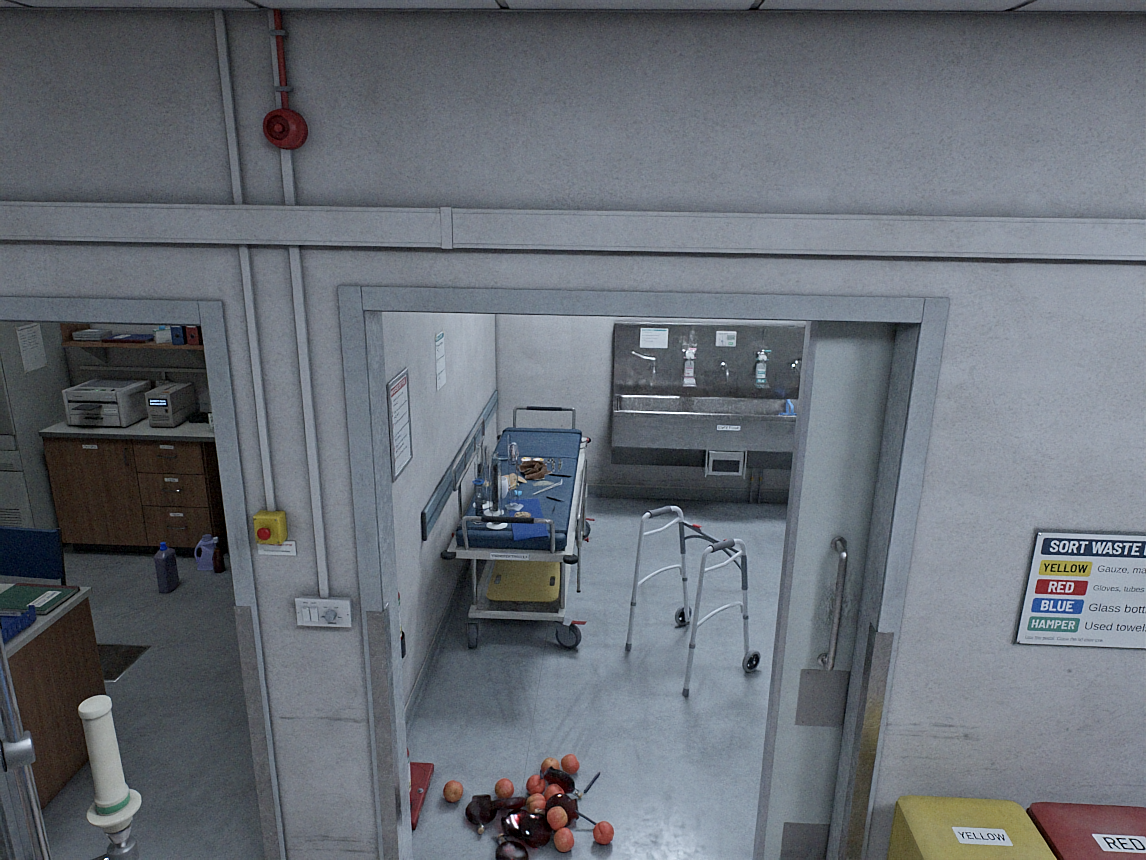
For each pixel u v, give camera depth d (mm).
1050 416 2136
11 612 3205
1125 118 1916
